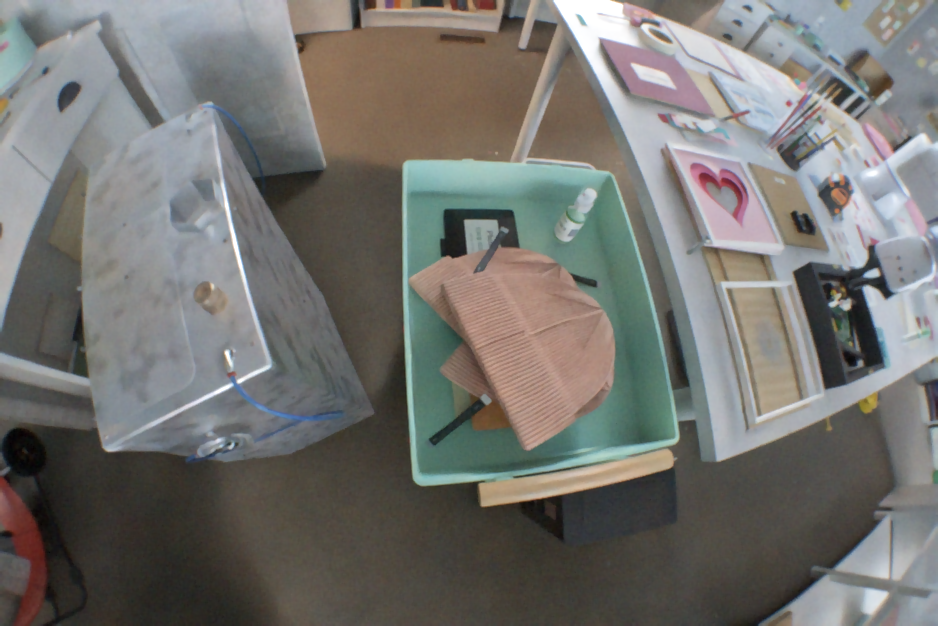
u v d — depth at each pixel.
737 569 1.036
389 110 1.518
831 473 1.241
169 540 0.809
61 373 0.492
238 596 0.798
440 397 0.447
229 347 0.296
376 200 1.337
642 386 0.468
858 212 0.669
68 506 0.731
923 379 1.535
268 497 0.935
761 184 0.561
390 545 0.950
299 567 0.876
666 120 0.573
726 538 1.079
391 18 1.754
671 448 1.178
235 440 0.401
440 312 0.425
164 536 0.809
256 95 0.923
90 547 0.707
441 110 1.561
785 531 1.111
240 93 0.895
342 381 0.722
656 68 0.624
